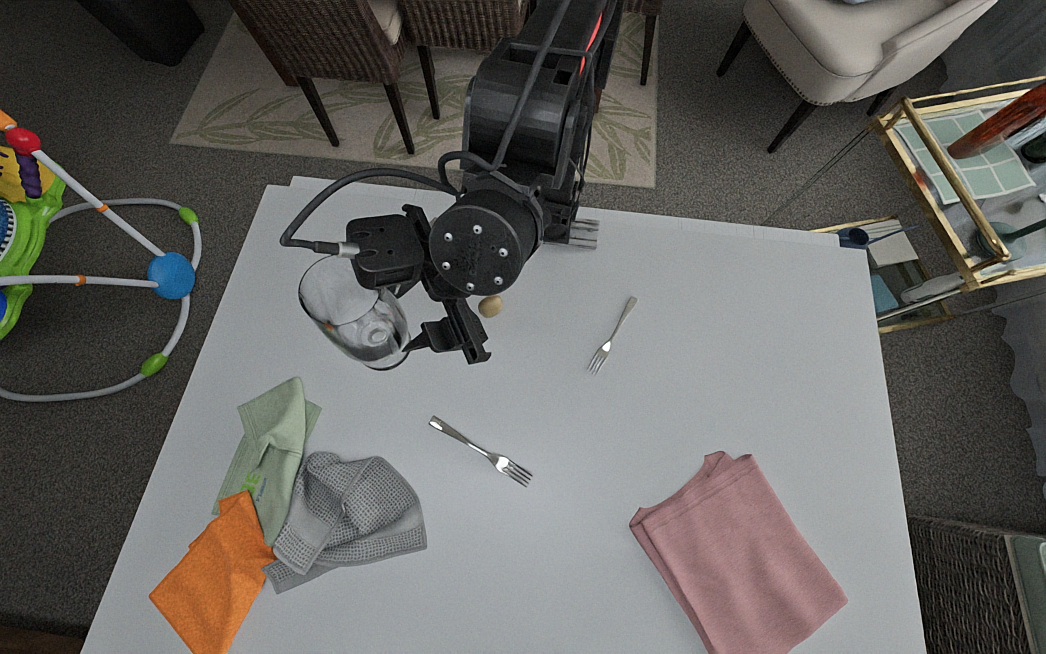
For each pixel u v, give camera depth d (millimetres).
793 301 769
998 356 1478
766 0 1505
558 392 722
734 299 773
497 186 252
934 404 1428
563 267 801
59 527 1355
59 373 1526
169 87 1979
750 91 1900
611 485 672
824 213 1683
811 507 655
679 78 1934
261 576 625
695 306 770
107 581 1302
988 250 801
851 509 653
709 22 2049
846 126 1824
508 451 692
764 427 696
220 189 1780
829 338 744
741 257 801
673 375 728
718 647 588
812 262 794
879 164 1755
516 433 701
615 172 1764
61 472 1412
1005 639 958
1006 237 794
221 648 599
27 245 1239
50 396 1469
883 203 1693
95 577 1306
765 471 674
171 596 631
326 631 614
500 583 630
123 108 1942
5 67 2044
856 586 619
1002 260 733
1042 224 741
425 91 1933
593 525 653
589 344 750
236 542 641
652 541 632
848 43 1350
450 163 1796
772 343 744
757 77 1927
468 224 234
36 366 1537
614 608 616
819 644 597
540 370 736
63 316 1601
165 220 1735
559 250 813
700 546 631
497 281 250
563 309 773
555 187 282
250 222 1723
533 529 653
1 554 1333
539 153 263
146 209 1754
